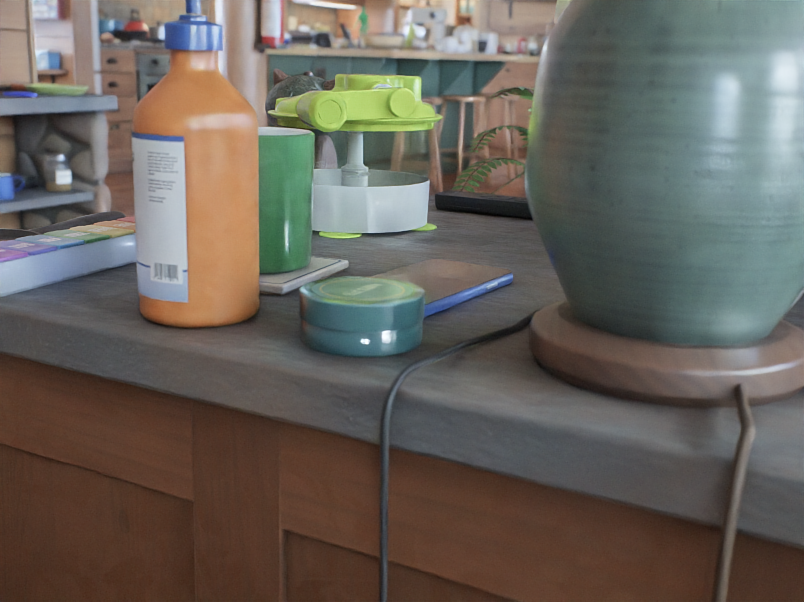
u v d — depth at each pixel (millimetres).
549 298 671
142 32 7143
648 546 446
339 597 547
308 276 683
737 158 425
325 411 501
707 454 410
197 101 543
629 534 449
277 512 551
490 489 480
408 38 6917
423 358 492
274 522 553
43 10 5201
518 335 578
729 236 435
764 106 421
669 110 427
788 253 447
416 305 536
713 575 433
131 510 617
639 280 461
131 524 619
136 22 7500
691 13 425
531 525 473
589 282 483
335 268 719
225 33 4658
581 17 460
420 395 473
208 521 578
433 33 7765
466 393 475
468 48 7205
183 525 597
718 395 459
